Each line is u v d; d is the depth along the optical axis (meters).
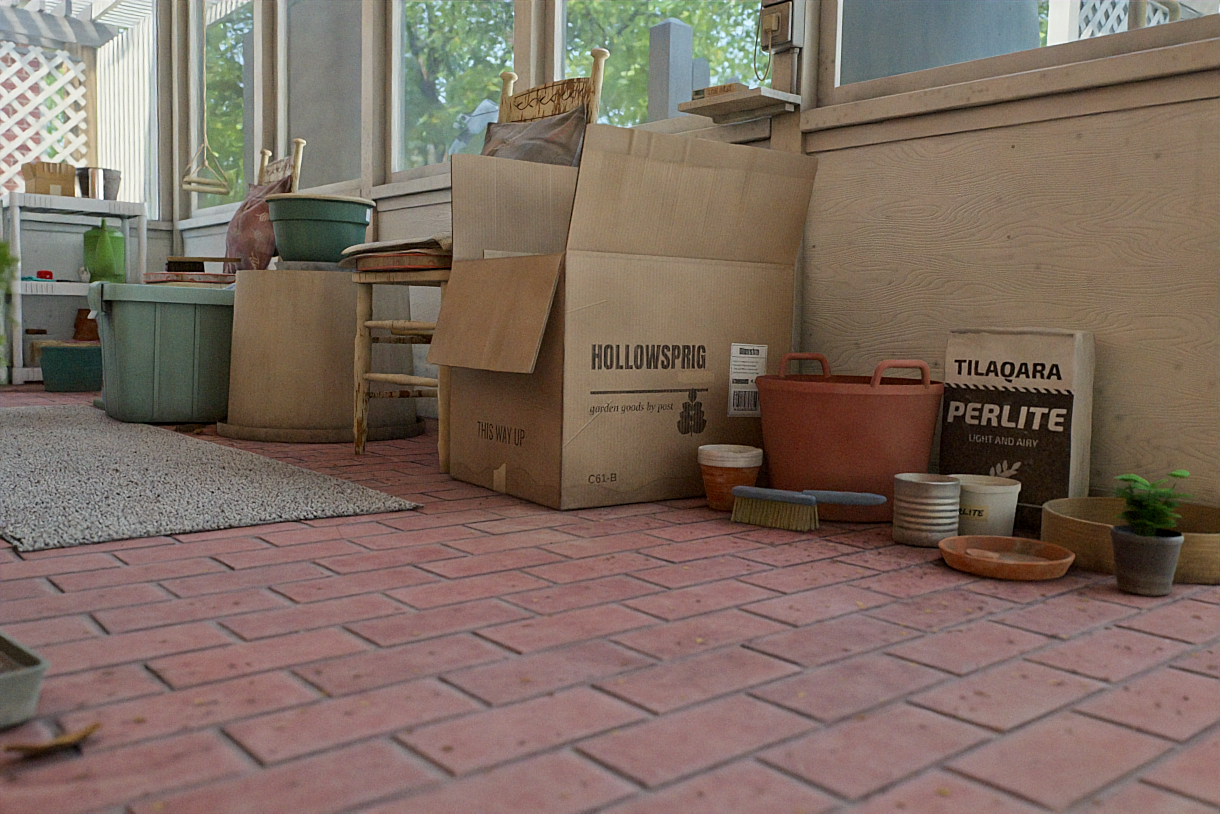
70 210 5.117
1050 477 1.808
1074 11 1.973
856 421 1.844
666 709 0.958
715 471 1.964
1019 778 0.827
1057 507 1.758
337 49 4.305
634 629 1.211
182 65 5.546
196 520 1.737
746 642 1.173
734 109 2.435
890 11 2.493
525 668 1.063
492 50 3.450
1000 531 1.742
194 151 5.569
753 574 1.493
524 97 2.849
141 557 1.507
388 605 1.284
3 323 4.815
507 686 1.010
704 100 2.403
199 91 5.546
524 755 0.852
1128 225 1.845
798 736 0.908
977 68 2.085
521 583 1.406
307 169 4.562
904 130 2.177
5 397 4.139
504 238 2.340
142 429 3.027
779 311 2.217
